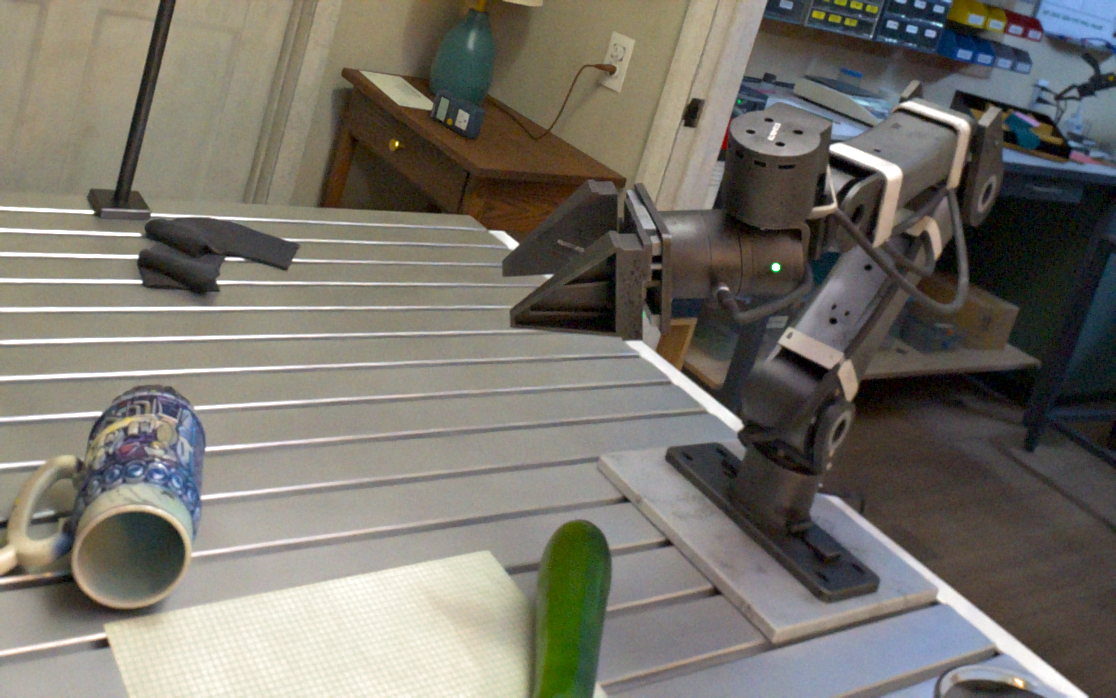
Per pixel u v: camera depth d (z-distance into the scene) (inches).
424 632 27.46
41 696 22.60
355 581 28.64
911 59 137.33
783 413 34.26
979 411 136.72
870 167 32.12
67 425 31.92
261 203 95.16
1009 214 146.79
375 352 41.65
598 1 88.24
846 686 29.83
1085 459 130.68
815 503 38.34
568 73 90.05
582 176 78.92
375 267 49.86
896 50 135.23
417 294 48.13
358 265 49.55
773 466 35.01
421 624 27.72
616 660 28.37
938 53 131.59
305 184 96.78
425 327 45.03
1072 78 159.63
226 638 25.50
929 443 123.07
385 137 86.54
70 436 31.45
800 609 31.91
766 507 35.10
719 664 30.02
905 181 32.82
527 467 36.85
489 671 26.74
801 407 33.68
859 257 36.81
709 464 38.24
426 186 80.43
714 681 28.60
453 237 56.59
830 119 105.91
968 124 35.73
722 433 42.83
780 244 28.76
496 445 37.33
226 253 46.43
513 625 28.61
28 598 25.09
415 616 27.95
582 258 28.09
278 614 26.71
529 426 39.56
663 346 107.11
